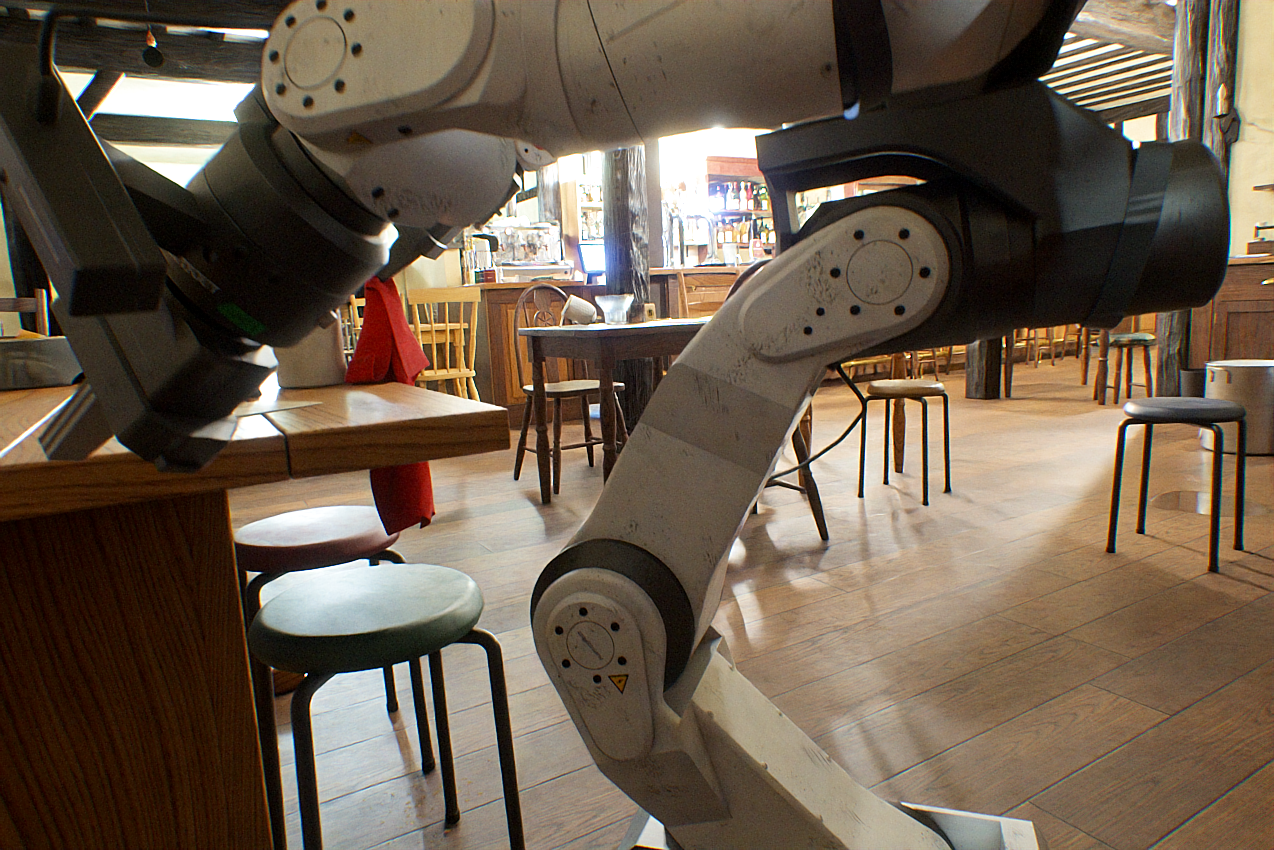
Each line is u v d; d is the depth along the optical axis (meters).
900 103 0.355
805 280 0.537
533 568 2.531
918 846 0.683
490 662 1.023
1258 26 4.160
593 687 0.627
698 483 0.624
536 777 1.405
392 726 1.602
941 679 1.688
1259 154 4.223
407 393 0.829
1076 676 1.674
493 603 2.246
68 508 0.518
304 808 0.900
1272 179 4.187
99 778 0.701
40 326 2.955
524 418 3.770
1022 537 2.610
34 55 0.317
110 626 0.692
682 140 8.350
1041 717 1.522
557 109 0.324
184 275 0.359
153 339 0.383
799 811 0.644
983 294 0.537
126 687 0.704
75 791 0.693
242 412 0.712
